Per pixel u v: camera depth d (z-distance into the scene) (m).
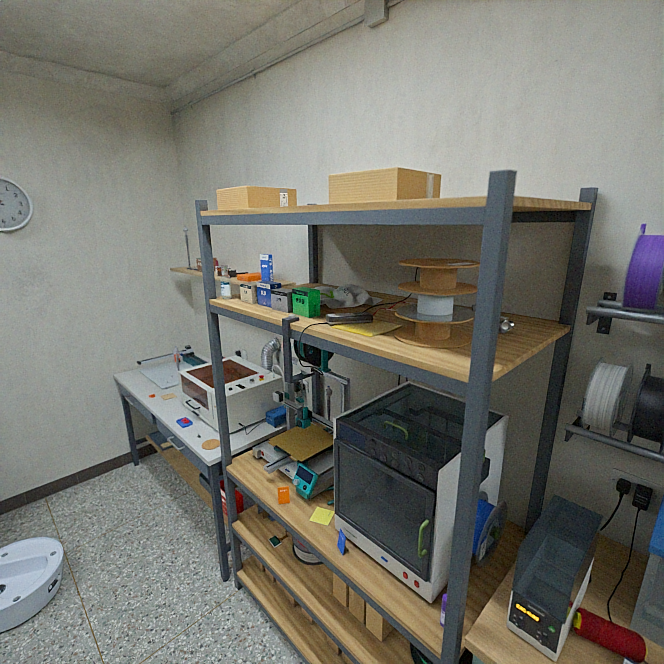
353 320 1.134
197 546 2.221
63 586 1.983
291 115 1.842
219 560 1.975
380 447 1.111
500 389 1.359
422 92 1.346
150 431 3.058
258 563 1.934
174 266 2.935
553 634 0.840
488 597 1.131
